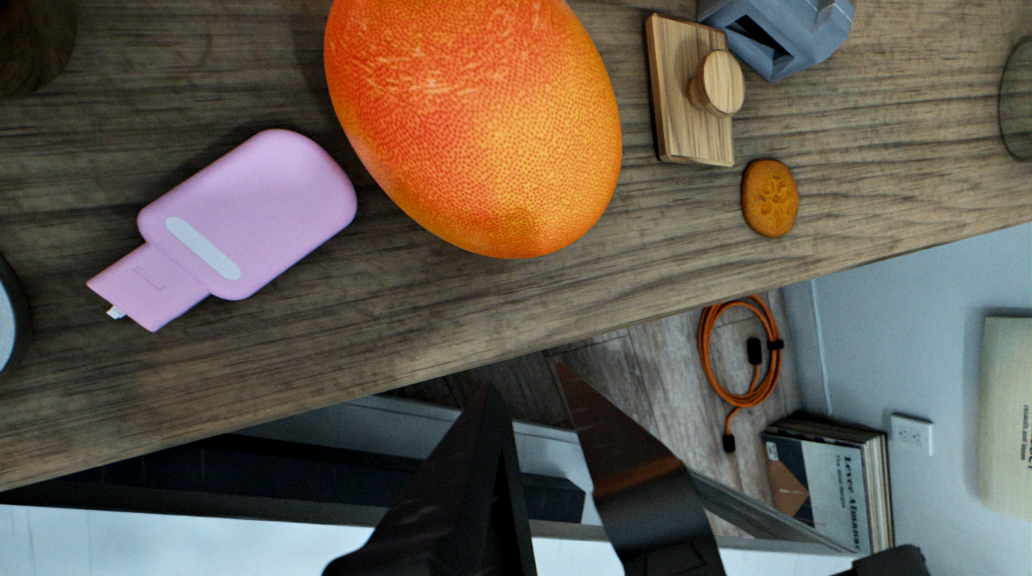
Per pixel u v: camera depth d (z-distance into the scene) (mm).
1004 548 1204
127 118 205
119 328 220
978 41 412
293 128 229
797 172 364
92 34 194
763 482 1544
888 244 427
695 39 290
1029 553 1157
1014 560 1197
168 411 236
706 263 349
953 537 1312
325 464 774
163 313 214
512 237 225
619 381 1217
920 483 1318
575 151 212
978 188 462
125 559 303
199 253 213
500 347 299
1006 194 483
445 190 204
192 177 207
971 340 1043
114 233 212
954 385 1118
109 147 205
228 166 210
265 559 338
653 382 1262
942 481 1260
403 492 127
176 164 215
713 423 1388
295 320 249
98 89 199
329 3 224
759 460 1510
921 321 1112
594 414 139
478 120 192
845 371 1350
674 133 299
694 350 1294
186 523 312
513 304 296
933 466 1261
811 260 393
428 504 124
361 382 270
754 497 1543
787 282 388
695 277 348
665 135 298
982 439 1090
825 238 393
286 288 244
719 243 350
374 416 867
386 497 829
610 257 316
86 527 291
